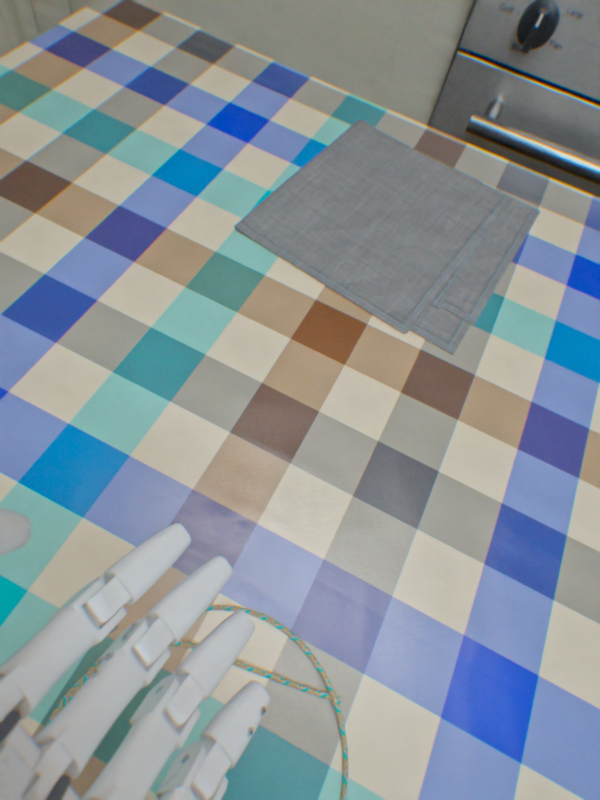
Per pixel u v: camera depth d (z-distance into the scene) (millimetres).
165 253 441
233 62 592
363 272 458
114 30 588
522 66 612
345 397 396
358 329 430
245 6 715
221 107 549
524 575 347
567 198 556
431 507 362
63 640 143
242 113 549
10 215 437
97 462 344
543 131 654
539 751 299
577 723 309
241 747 167
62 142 488
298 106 570
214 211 473
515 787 289
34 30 893
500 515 366
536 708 309
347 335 425
